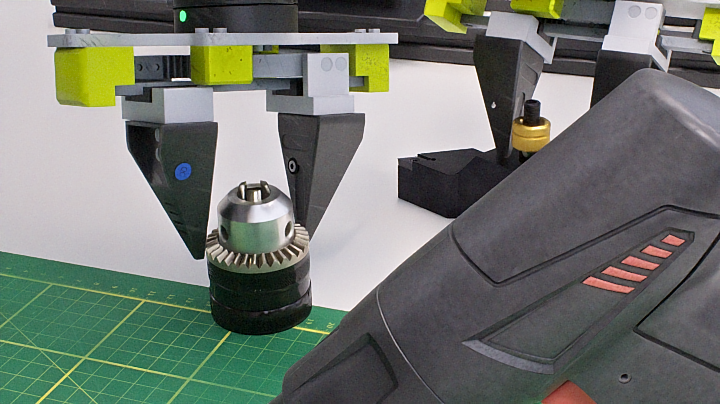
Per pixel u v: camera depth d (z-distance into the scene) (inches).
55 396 17.43
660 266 11.48
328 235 22.46
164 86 17.92
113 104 16.85
